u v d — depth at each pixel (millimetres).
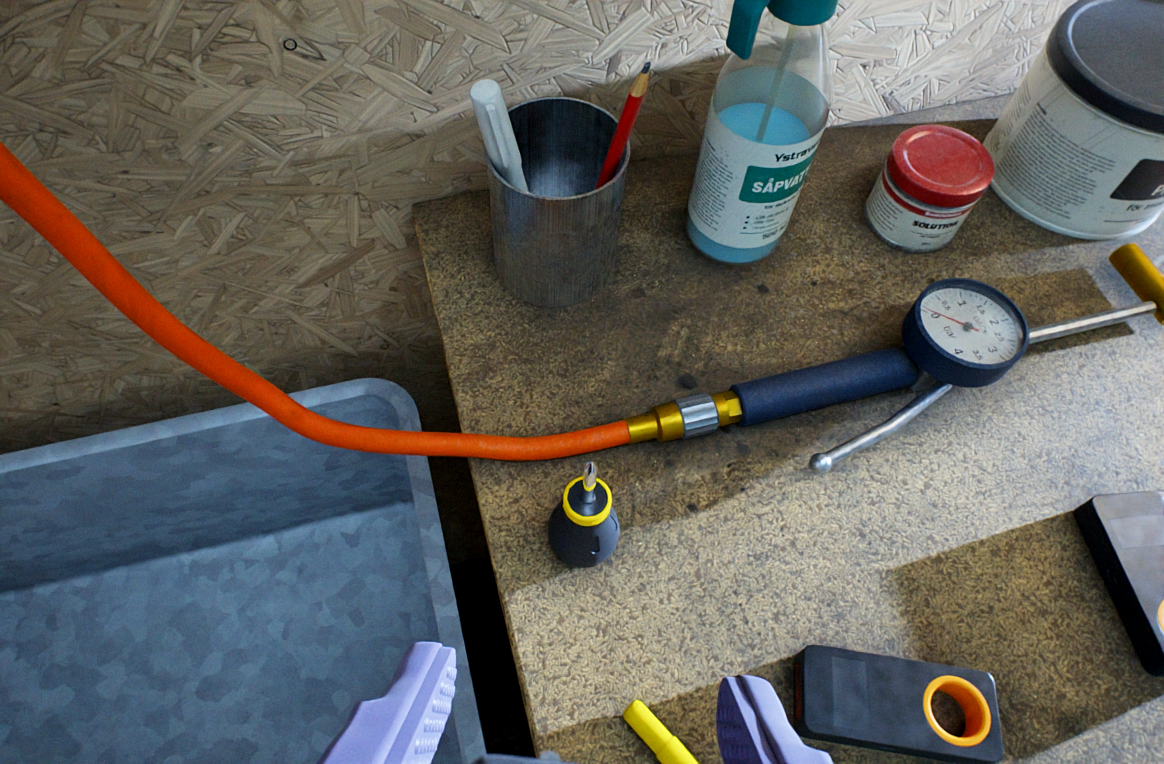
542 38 478
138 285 311
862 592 415
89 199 489
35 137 445
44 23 396
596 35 486
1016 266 532
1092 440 464
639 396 475
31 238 502
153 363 634
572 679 390
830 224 550
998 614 410
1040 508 441
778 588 416
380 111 491
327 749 137
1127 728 382
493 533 429
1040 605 413
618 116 545
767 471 451
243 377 363
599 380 481
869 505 441
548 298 499
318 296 619
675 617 407
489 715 1196
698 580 417
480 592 1293
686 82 536
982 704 370
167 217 516
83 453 604
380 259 602
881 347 496
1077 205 526
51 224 273
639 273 525
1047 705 387
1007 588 417
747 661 396
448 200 557
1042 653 400
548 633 402
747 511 438
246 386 365
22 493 625
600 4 469
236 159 493
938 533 433
